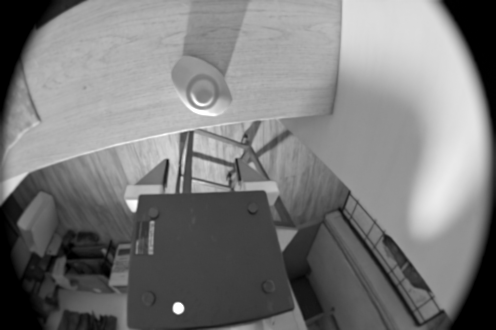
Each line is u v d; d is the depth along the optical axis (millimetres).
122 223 1538
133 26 235
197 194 104
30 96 204
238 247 89
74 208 1296
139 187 114
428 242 199
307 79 373
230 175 1506
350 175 408
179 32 267
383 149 295
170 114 342
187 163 720
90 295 1314
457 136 141
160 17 243
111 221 1491
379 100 282
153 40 261
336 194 2120
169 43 272
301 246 2543
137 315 57
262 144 1491
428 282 186
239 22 283
